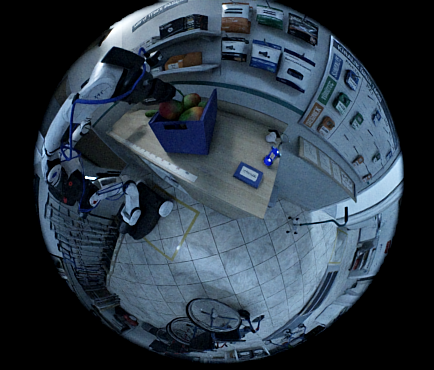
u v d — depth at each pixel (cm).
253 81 36.8
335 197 63.5
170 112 28.8
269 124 54.3
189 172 42.0
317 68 12.1
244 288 77.0
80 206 25.4
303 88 21.9
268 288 73.5
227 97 52.9
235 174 40.0
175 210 117.1
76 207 37.5
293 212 115.3
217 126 54.1
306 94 28.1
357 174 29.5
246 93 45.7
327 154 44.6
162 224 109.2
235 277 84.6
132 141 51.2
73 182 17.9
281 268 85.0
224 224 111.6
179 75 46.9
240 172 40.3
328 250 81.7
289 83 23.9
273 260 91.1
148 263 85.9
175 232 106.2
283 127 50.6
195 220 112.9
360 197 54.7
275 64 19.6
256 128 54.3
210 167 43.0
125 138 53.2
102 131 57.0
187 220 112.7
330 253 77.7
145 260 87.1
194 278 83.4
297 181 83.3
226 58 24.2
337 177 37.6
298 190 92.7
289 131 51.8
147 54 8.6
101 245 60.1
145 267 82.5
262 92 40.9
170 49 26.2
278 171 87.6
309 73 14.6
